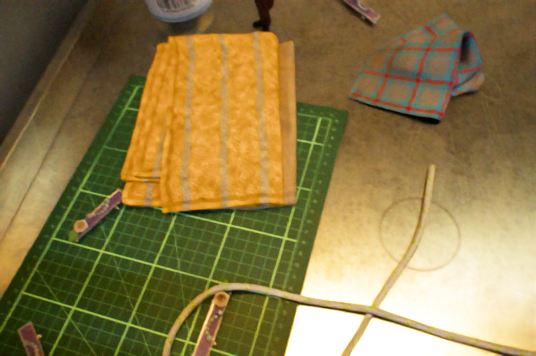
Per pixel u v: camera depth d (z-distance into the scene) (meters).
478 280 0.341
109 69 0.488
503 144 0.399
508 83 0.433
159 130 0.417
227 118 0.410
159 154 0.403
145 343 0.334
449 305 0.334
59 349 0.337
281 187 0.381
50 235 0.387
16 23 0.422
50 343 0.340
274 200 0.372
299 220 0.374
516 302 0.331
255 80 0.430
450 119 0.418
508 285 0.337
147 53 0.496
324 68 0.463
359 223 0.373
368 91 0.440
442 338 0.322
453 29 0.464
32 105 0.417
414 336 0.325
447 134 0.410
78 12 0.509
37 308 0.355
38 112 0.417
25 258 0.378
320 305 0.336
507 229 0.359
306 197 0.385
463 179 0.385
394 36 0.478
